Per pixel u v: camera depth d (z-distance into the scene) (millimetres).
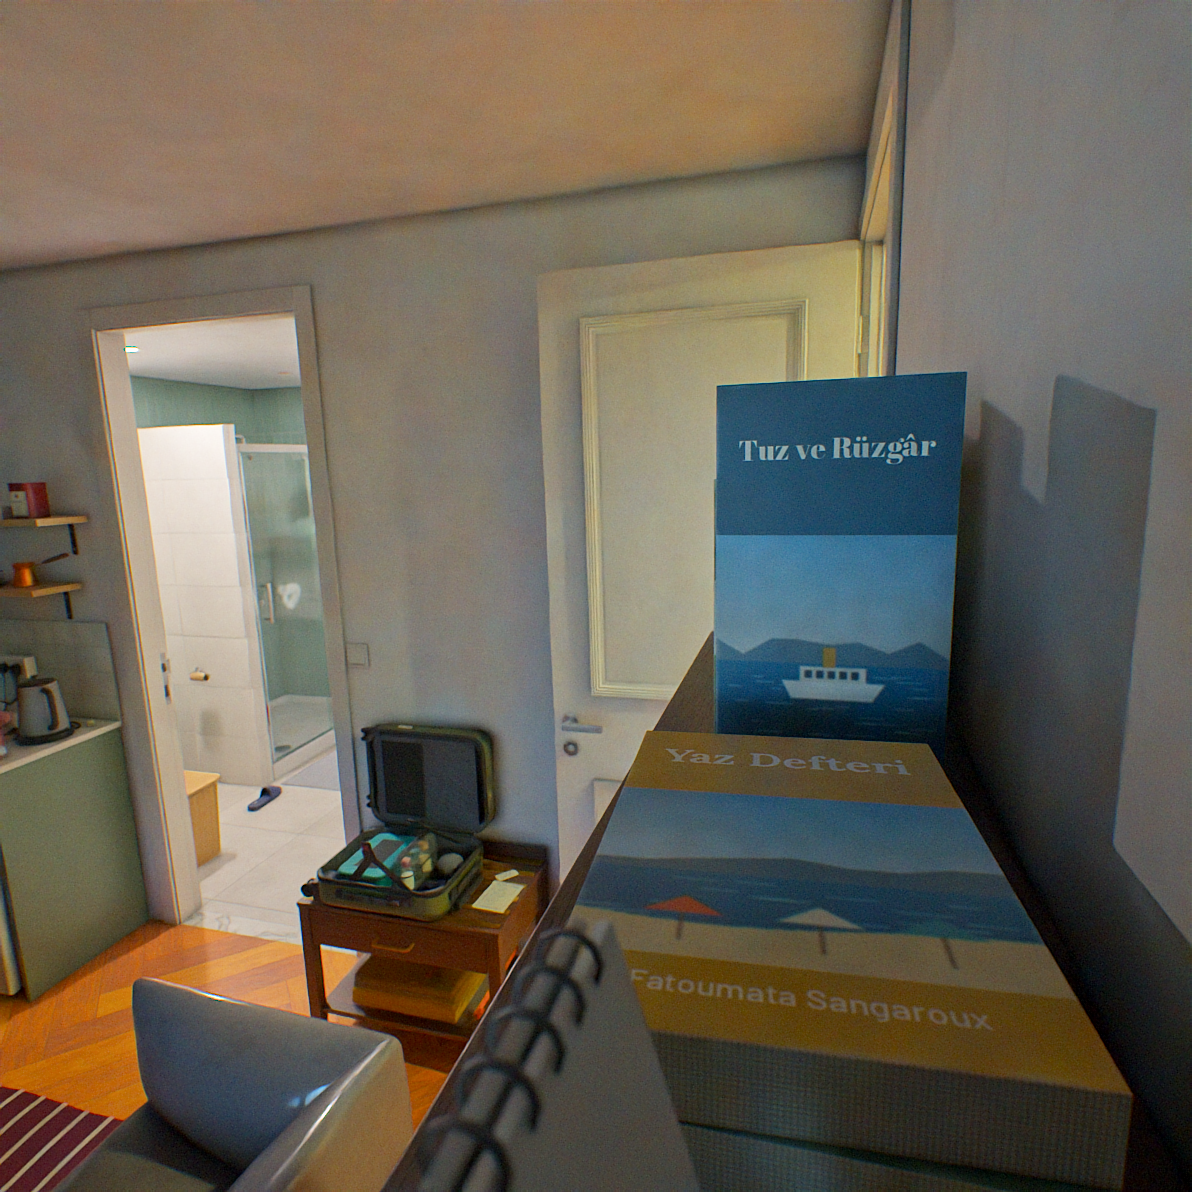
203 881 3439
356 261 2366
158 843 3053
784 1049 169
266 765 4463
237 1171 1503
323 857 3619
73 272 2676
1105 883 279
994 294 478
